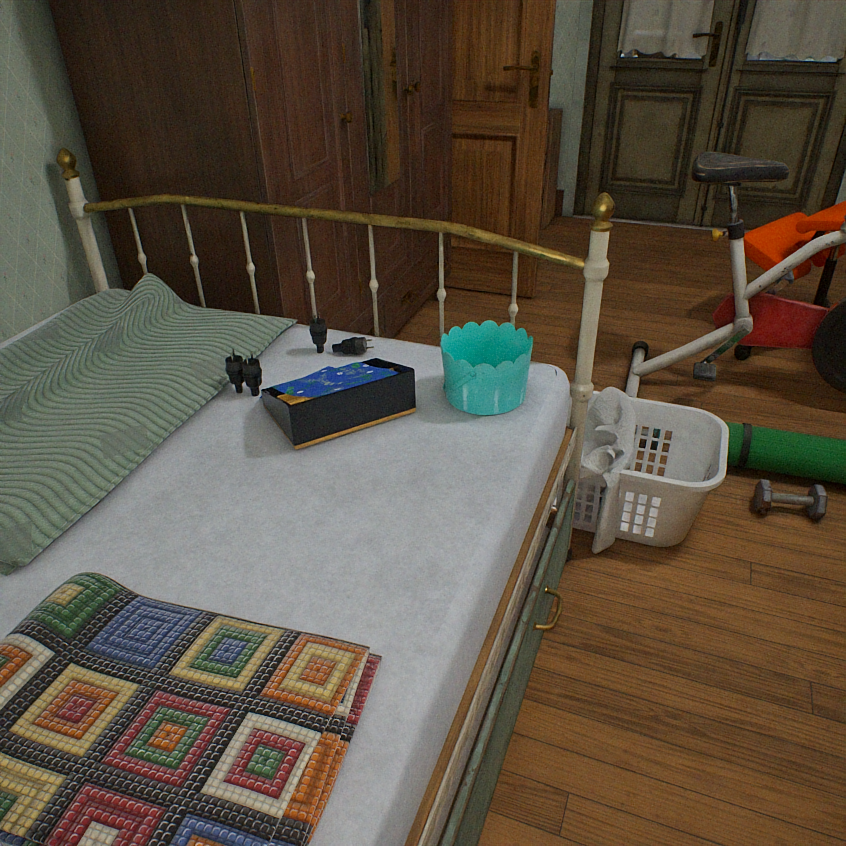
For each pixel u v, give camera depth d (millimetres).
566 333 3145
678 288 3521
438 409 1484
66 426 1420
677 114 4003
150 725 869
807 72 3668
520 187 3194
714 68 3827
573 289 3539
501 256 3395
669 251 3939
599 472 1842
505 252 3372
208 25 1690
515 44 2912
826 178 3902
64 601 992
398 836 873
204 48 1723
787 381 2767
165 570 1116
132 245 2126
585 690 1647
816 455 2179
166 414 1445
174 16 1709
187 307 1886
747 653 1723
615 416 2161
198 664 940
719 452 1950
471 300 3456
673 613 1829
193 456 1364
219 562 1131
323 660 940
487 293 3521
